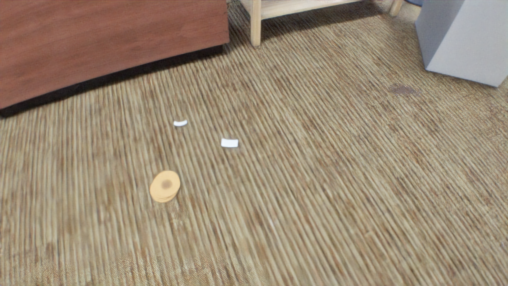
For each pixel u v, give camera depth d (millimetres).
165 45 1217
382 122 1169
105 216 923
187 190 983
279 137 1119
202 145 1093
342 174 1026
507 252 849
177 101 1225
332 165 1047
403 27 1589
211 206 950
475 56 1221
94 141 1099
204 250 867
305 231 905
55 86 1143
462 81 1333
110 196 965
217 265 842
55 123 1152
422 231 903
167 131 1130
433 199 969
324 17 1621
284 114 1188
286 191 985
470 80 1340
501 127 1166
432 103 1238
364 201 966
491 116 1203
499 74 1253
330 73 1338
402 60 1409
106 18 1017
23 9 851
